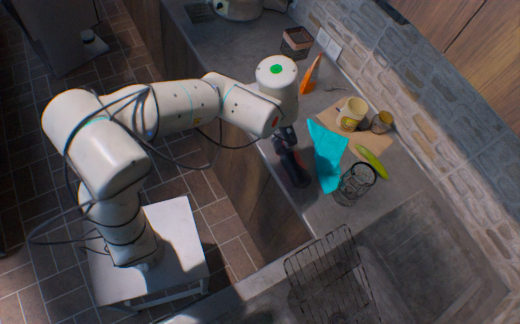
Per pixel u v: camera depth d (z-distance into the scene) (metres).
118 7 2.780
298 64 1.442
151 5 1.826
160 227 1.169
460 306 1.002
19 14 1.667
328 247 1.037
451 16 0.619
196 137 2.050
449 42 0.650
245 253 1.877
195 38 1.418
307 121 1.271
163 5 1.542
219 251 1.856
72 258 1.676
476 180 1.062
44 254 1.652
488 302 1.024
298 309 1.082
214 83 0.692
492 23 0.549
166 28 1.720
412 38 1.073
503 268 1.062
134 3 2.248
